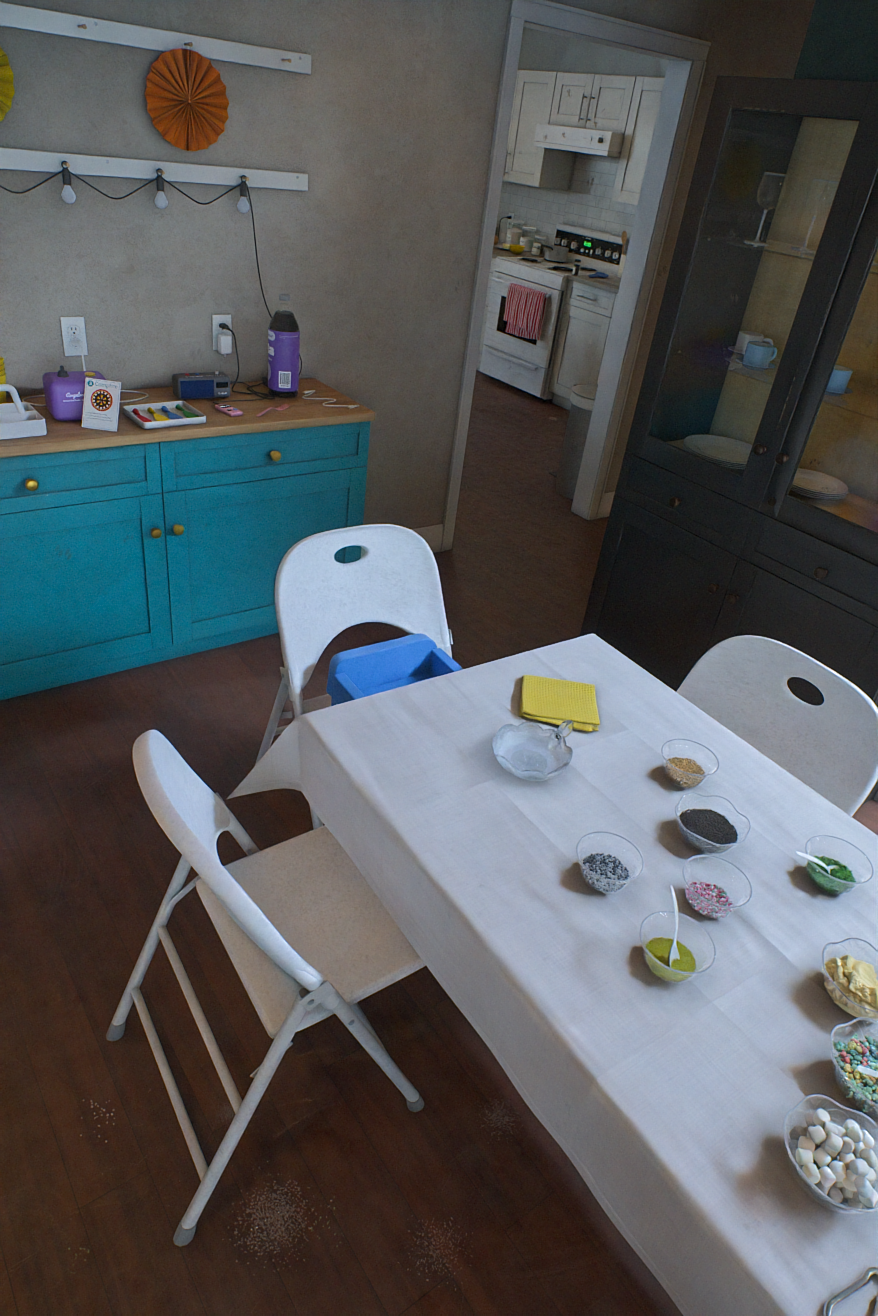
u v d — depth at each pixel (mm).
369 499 3596
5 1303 1374
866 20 2245
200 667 2959
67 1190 1524
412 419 3516
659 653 2833
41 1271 1416
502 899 1255
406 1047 1833
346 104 2723
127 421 2496
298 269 2906
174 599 2789
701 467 2512
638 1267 1522
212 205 2640
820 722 1750
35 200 2363
